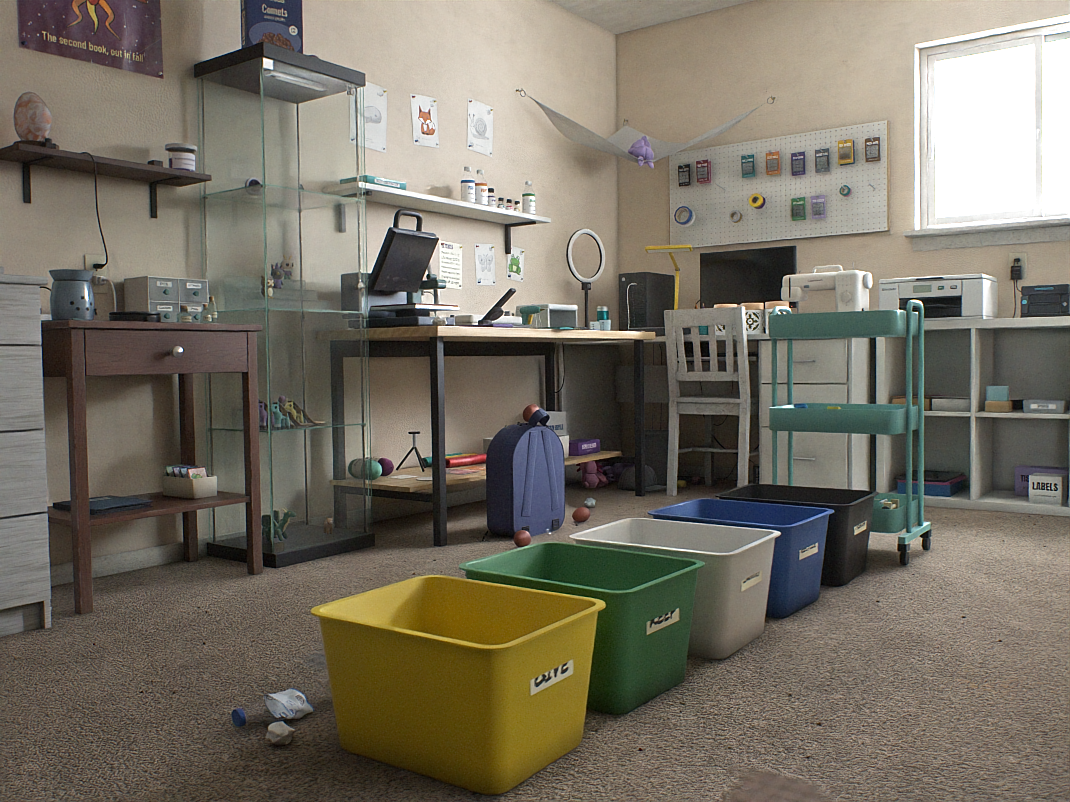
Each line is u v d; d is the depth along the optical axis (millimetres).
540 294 4723
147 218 3004
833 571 2619
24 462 2251
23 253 2693
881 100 4436
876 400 4105
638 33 5181
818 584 2478
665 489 4624
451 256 4180
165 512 2643
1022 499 3900
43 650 2138
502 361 4483
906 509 2918
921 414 3014
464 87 4237
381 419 3848
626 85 5239
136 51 2962
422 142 4019
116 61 2908
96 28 2855
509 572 2004
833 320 2935
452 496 4187
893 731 1612
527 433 3422
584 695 1566
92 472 2868
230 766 1511
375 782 1448
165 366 2629
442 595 1786
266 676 1946
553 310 4324
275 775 1476
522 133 4587
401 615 1732
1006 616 2303
